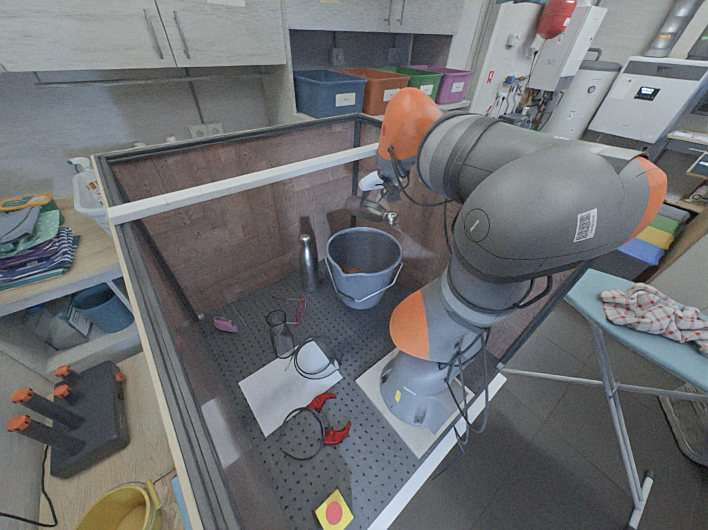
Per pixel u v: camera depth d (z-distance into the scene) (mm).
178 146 739
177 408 238
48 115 1169
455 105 1796
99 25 905
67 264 1031
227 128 1609
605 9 2839
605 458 1411
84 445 926
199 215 895
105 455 964
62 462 891
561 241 264
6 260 943
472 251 317
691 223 2317
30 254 973
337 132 1060
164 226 845
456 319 485
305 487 723
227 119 1583
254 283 1213
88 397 1044
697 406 1432
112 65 970
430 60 1974
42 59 874
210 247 982
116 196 511
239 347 1025
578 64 3152
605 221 256
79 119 1229
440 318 517
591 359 1840
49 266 977
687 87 2819
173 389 252
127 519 774
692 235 1855
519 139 366
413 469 760
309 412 862
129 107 1306
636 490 1262
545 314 793
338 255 1193
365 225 1349
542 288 787
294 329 1094
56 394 964
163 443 1020
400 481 739
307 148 1014
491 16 2442
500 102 3118
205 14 1042
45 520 857
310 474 744
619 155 261
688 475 1370
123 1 907
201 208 886
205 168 829
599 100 3456
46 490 910
